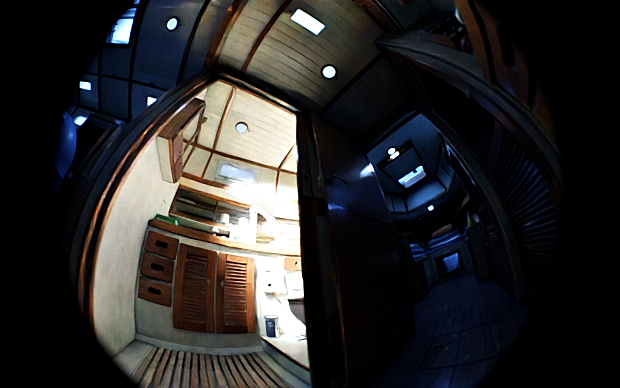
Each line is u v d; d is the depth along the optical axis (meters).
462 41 0.142
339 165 0.932
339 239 0.587
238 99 1.107
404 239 1.735
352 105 1.274
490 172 0.438
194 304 0.607
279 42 0.752
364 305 0.484
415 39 0.390
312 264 0.546
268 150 1.636
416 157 1.781
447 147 0.892
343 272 0.509
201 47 0.622
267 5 0.470
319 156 0.822
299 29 0.673
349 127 1.498
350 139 1.399
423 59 0.422
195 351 0.410
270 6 0.481
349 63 0.921
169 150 0.605
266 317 0.794
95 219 0.124
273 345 0.599
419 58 0.446
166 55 0.528
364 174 1.145
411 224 2.931
